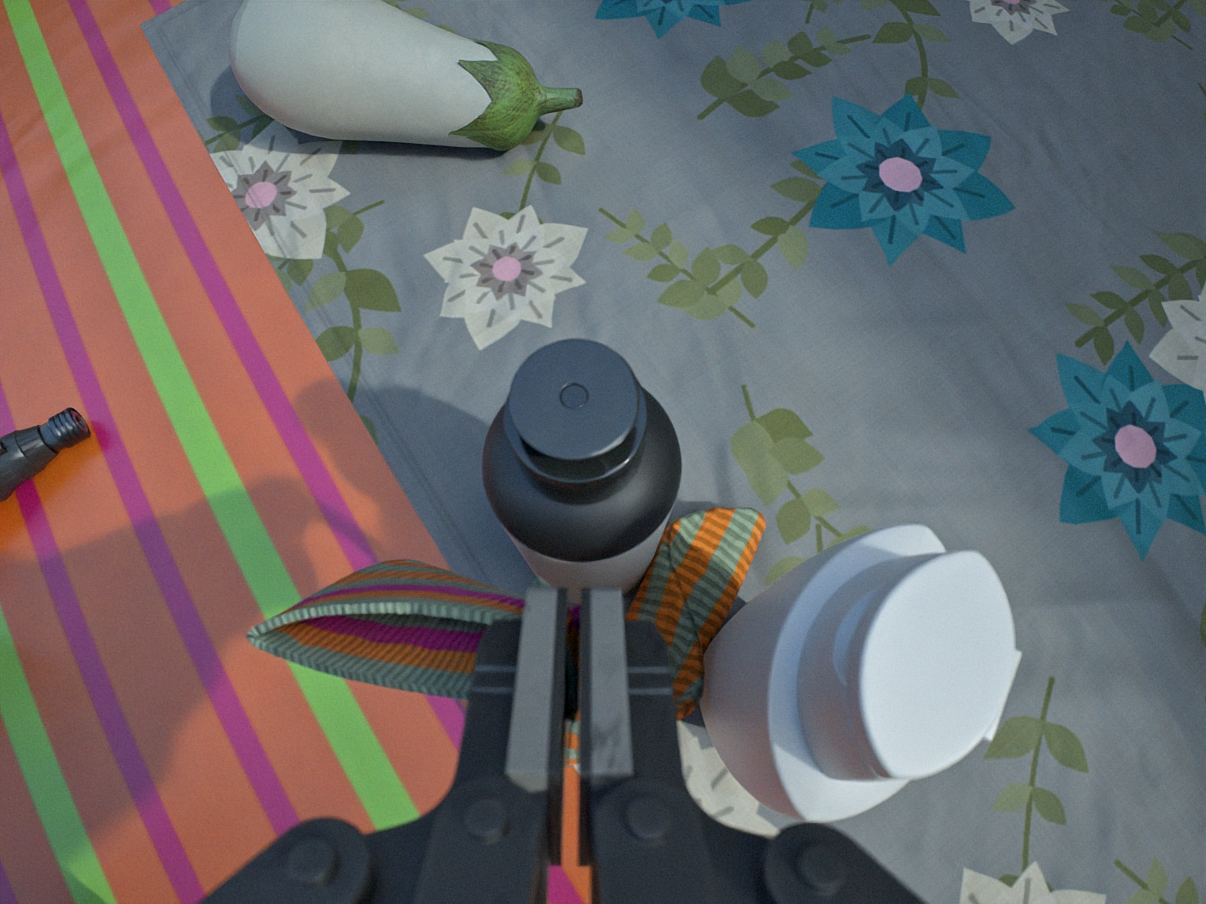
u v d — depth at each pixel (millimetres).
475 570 291
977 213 342
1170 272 330
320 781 266
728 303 328
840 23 387
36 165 373
